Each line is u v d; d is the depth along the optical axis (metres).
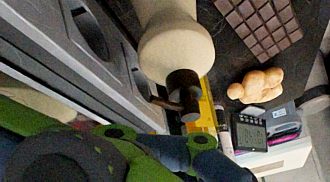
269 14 0.340
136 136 0.089
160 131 0.296
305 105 1.880
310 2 0.351
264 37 0.376
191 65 0.203
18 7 0.137
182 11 0.202
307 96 1.864
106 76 0.198
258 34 0.367
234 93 0.459
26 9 0.142
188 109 0.201
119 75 0.218
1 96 0.055
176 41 0.190
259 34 0.368
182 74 0.199
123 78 0.226
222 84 0.481
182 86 0.198
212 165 0.085
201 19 0.330
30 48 0.158
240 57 0.417
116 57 0.223
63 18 0.169
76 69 0.174
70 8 0.200
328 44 1.911
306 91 1.870
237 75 0.464
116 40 0.236
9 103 0.053
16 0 0.138
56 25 0.160
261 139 0.653
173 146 0.089
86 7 0.202
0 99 0.053
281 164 1.046
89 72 0.179
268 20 0.350
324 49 1.956
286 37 0.389
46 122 0.050
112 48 0.220
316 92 1.839
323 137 2.094
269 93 0.489
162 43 0.190
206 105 0.376
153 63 0.203
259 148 0.644
